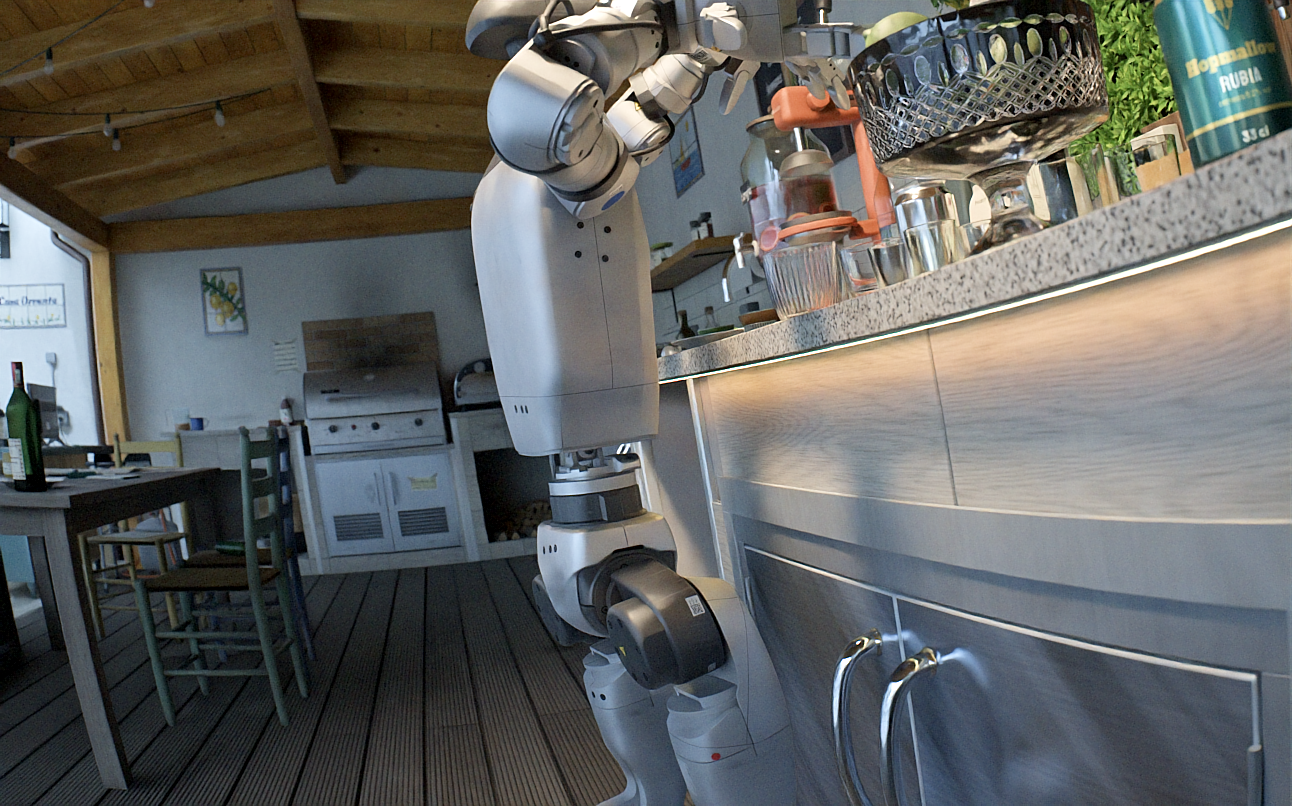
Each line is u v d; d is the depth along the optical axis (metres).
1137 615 0.460
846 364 0.835
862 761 0.814
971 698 0.626
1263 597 0.366
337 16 3.949
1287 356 0.374
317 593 4.499
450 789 1.808
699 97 1.261
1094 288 0.513
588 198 0.858
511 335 0.945
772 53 0.875
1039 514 0.554
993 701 0.596
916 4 2.393
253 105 5.210
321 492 5.304
